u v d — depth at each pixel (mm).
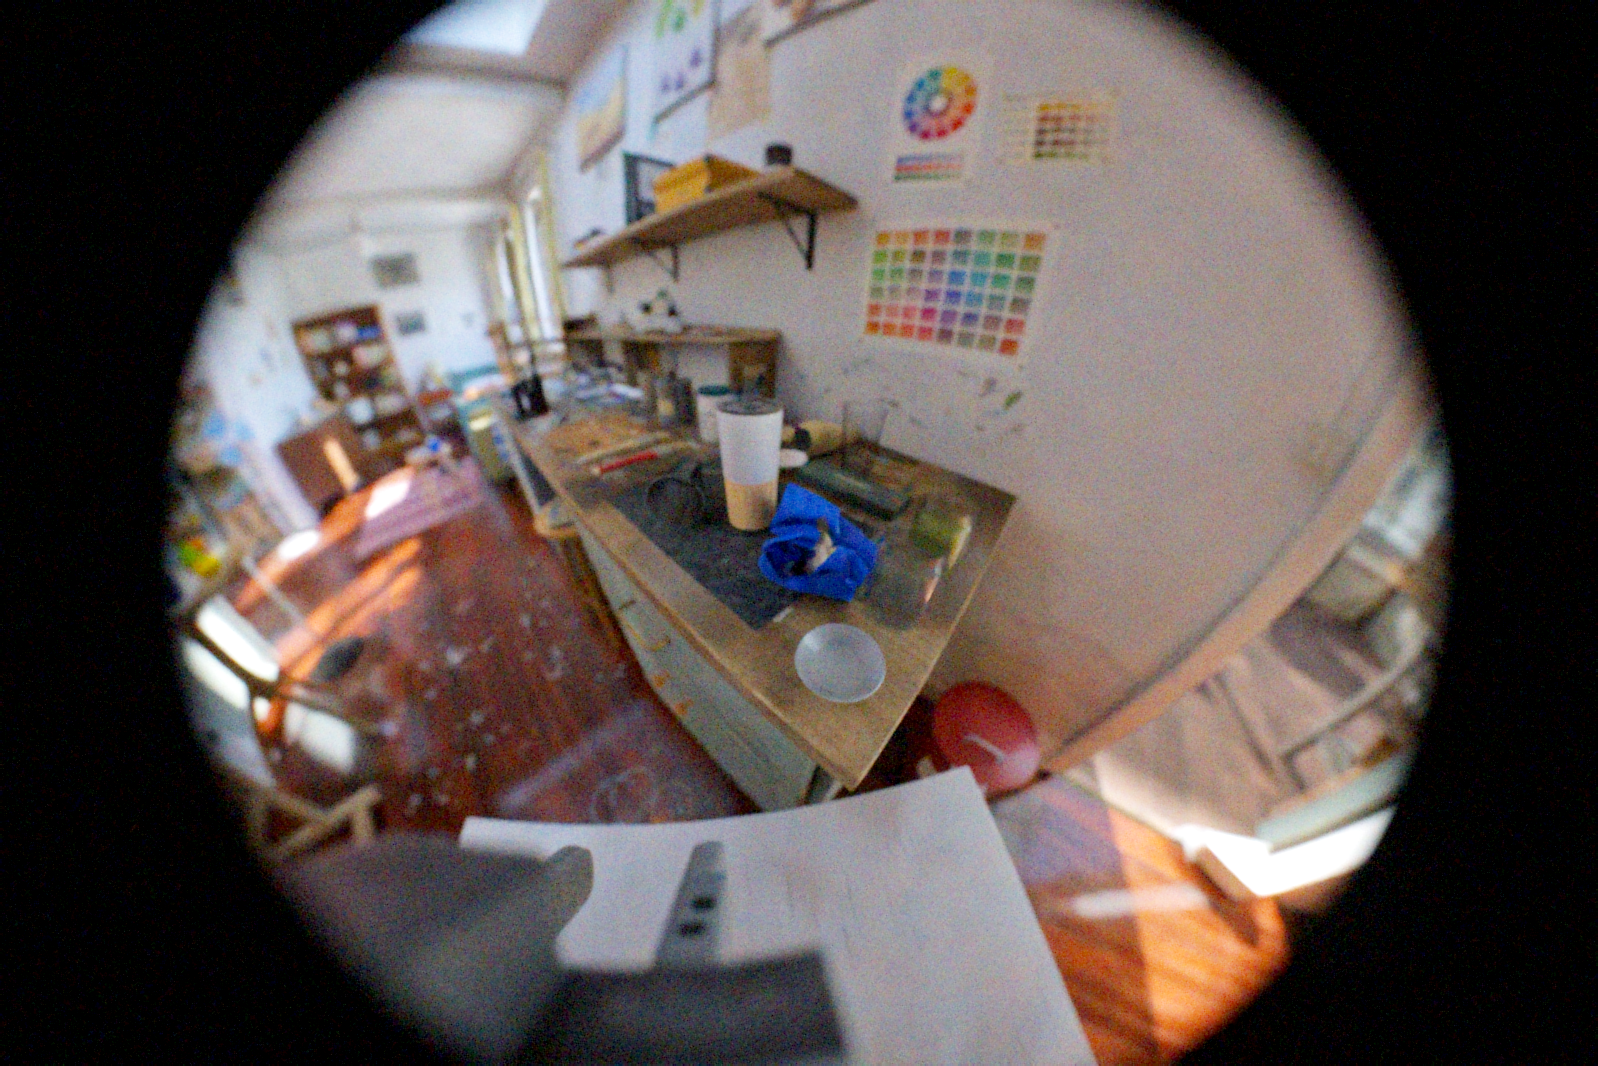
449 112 830
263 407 1171
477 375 3594
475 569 1515
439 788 695
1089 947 494
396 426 3019
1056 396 570
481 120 1005
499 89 768
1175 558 520
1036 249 468
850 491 580
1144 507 534
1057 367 545
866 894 233
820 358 891
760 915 215
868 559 429
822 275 767
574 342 1576
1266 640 1367
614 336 1190
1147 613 593
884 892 234
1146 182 305
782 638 345
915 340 701
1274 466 347
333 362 2140
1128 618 627
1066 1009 132
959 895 228
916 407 779
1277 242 220
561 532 927
